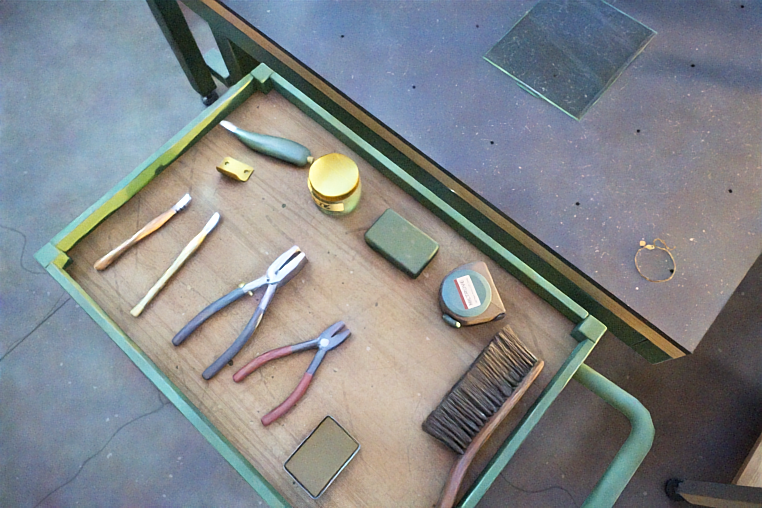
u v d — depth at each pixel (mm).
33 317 1552
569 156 761
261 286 693
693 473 1390
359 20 853
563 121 782
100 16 1958
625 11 856
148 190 757
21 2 1985
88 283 708
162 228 736
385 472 622
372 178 761
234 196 753
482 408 614
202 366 668
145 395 1471
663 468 1395
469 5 863
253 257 719
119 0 1985
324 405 650
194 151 779
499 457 599
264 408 649
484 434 597
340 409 648
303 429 640
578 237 716
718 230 718
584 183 745
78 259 720
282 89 793
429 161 772
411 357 670
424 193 719
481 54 827
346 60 825
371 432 638
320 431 629
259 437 637
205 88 1726
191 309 694
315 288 703
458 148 767
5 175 1722
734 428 1430
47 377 1490
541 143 769
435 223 736
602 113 787
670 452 1409
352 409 648
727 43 831
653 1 863
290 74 893
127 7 1973
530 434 1428
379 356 671
